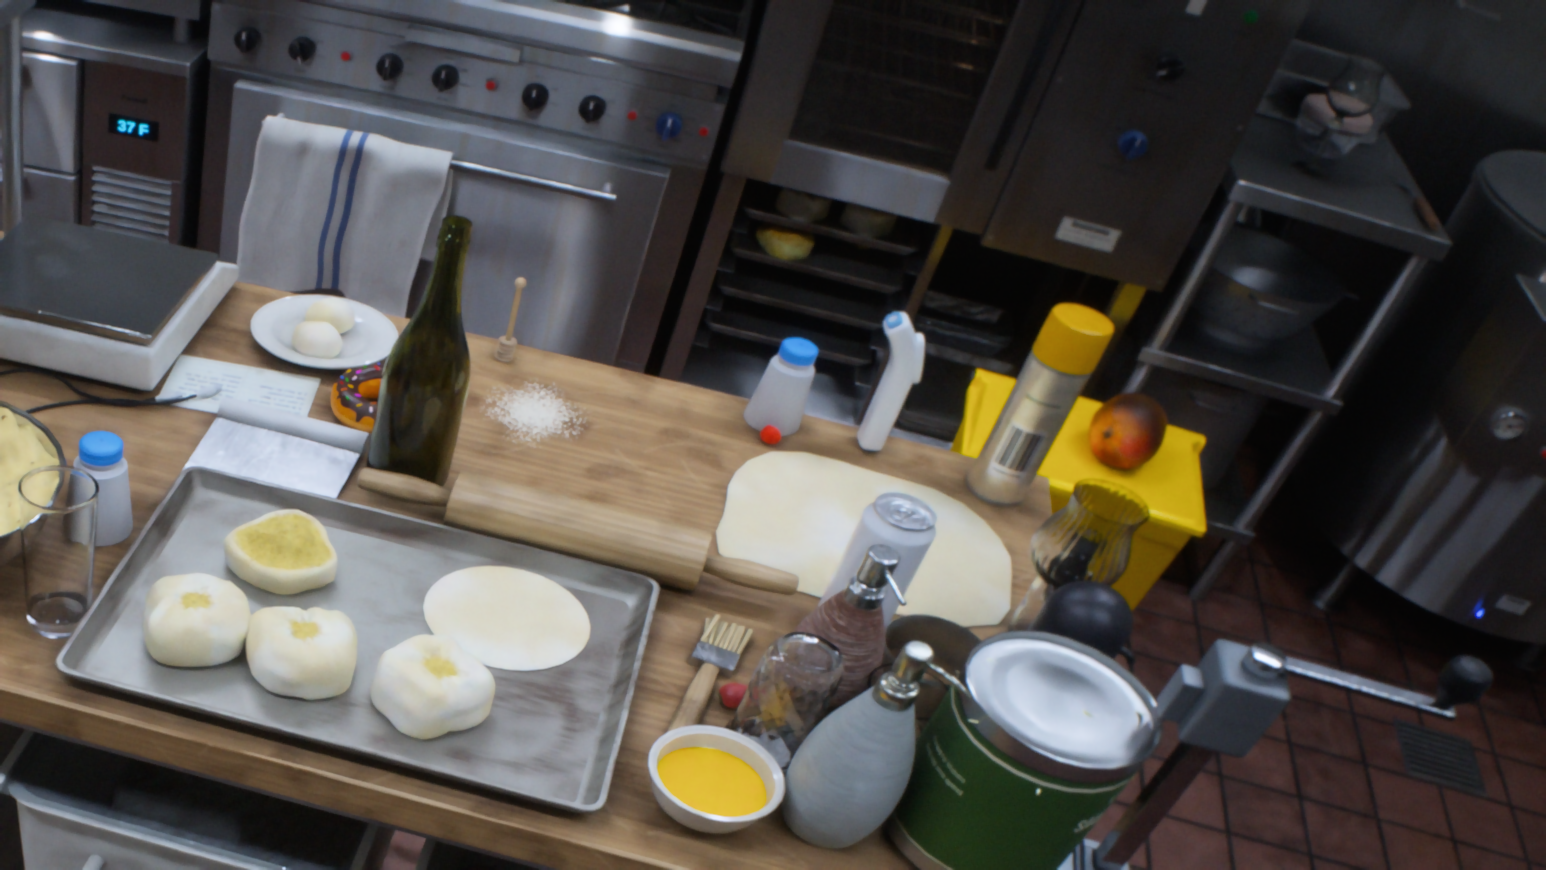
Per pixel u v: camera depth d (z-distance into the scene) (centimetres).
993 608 152.0
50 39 285.3
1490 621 278.3
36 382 165.7
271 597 143.7
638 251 285.7
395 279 297.4
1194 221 248.7
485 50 265.7
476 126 280.5
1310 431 269.3
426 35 266.8
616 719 133.8
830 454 169.4
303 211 291.6
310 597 144.1
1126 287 266.4
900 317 158.4
